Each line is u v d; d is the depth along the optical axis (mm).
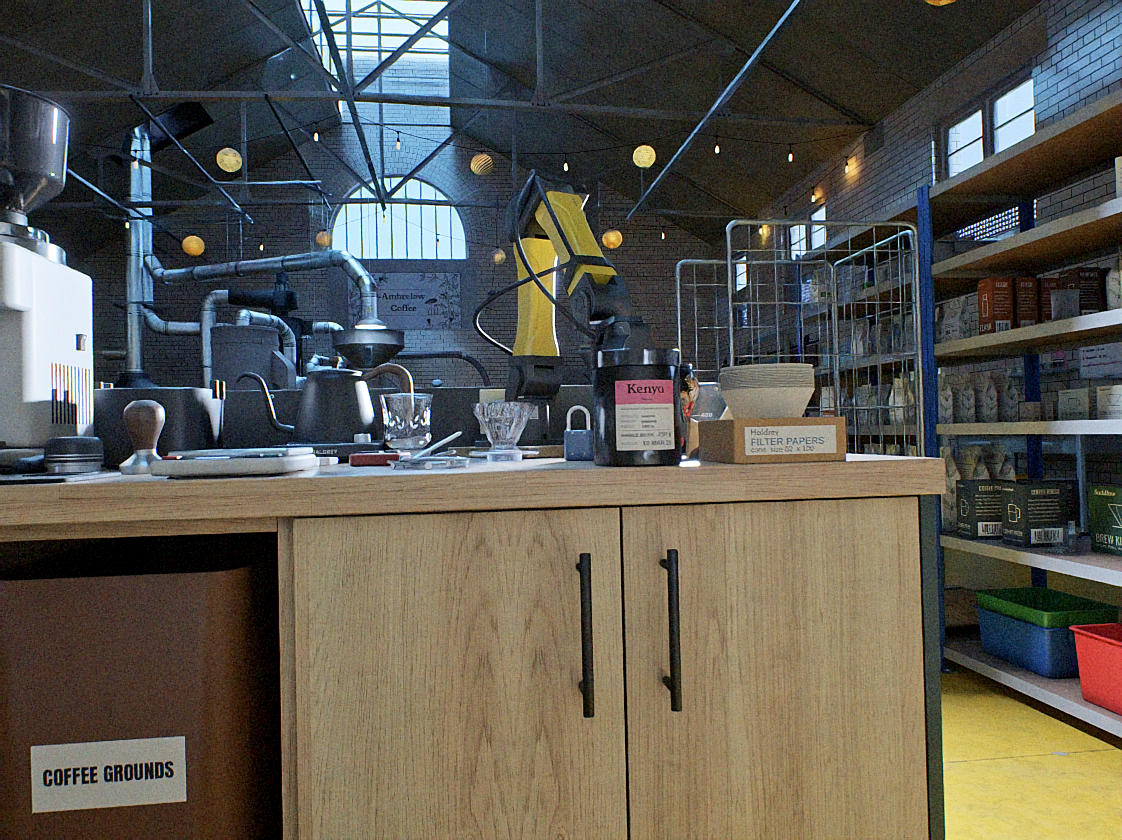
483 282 17594
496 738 854
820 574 902
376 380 11602
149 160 14017
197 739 860
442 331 17463
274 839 1035
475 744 851
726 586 888
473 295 17557
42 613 839
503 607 857
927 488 898
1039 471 3177
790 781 893
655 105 12376
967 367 8416
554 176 1270
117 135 13041
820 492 883
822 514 903
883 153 9961
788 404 906
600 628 870
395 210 17591
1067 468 7067
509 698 856
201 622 859
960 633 3283
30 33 10061
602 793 867
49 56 8989
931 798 913
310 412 1309
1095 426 2335
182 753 858
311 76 14762
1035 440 3194
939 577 3103
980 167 2818
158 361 16729
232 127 14920
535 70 13232
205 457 864
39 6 9737
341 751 834
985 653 2989
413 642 845
